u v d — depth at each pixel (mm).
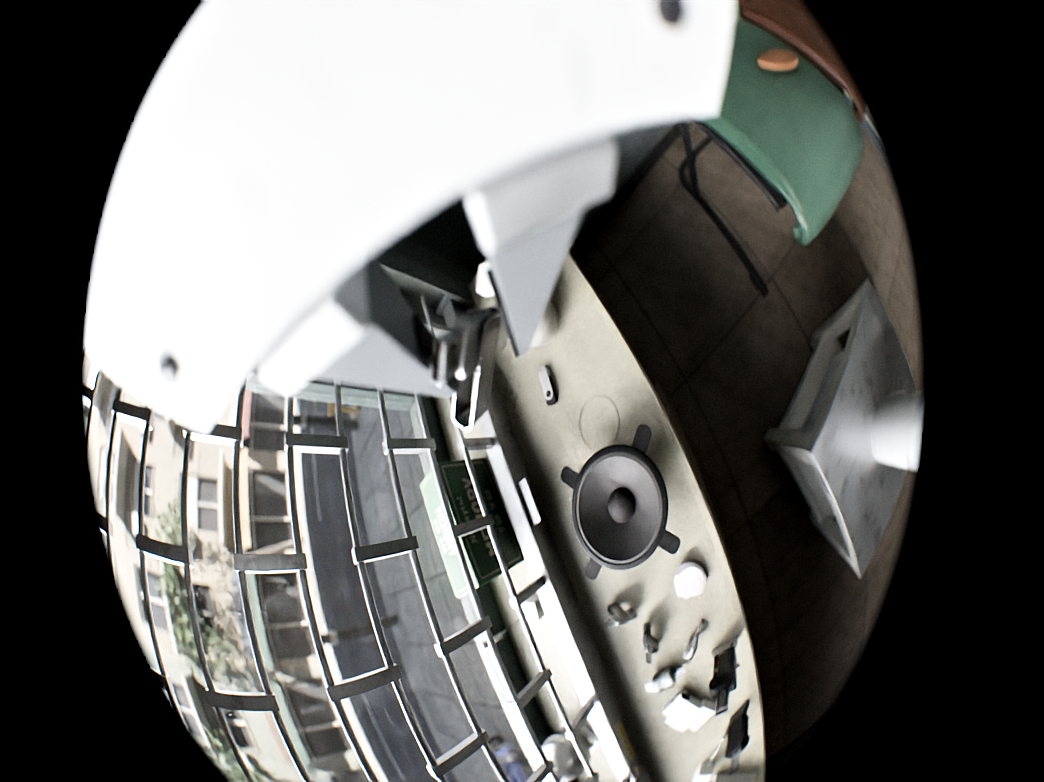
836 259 304
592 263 1012
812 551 314
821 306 378
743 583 490
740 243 607
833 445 178
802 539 360
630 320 892
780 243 491
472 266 883
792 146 180
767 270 538
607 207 914
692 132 701
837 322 239
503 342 123
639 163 811
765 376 545
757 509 513
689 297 744
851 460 135
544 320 391
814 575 278
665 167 798
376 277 62
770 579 418
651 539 260
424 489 450
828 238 322
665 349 798
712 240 682
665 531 253
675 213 778
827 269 344
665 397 572
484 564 373
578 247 1014
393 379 76
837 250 294
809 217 197
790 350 479
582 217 923
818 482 296
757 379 565
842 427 164
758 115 228
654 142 756
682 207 757
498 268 58
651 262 844
